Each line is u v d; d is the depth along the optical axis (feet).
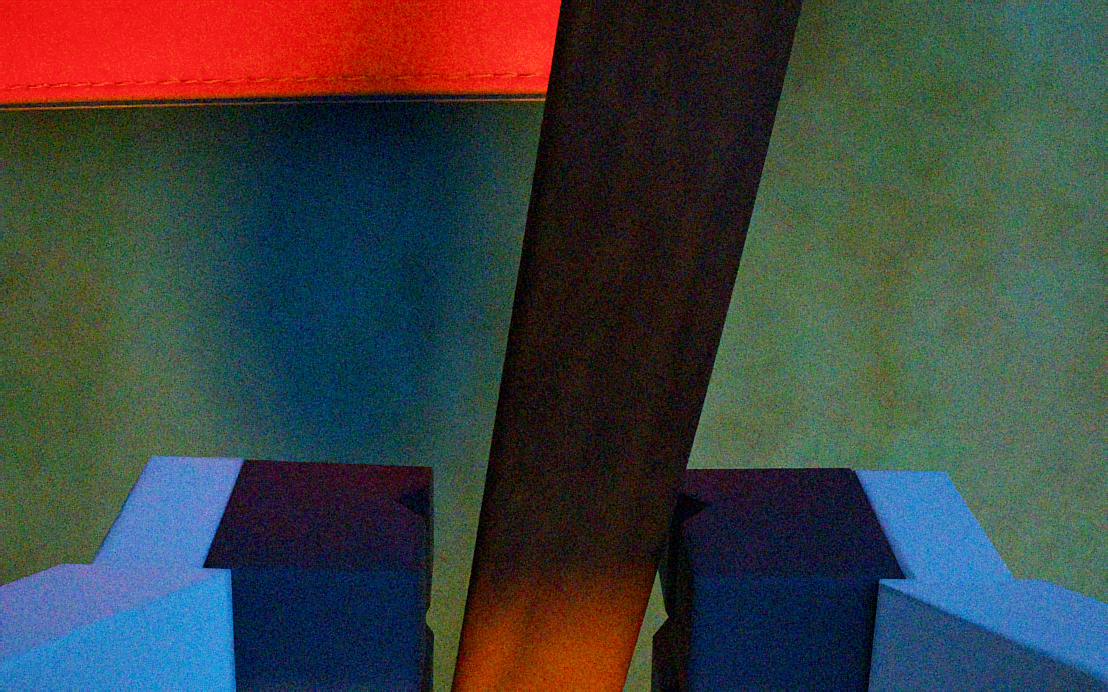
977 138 0.717
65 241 0.814
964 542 0.275
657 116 0.257
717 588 0.263
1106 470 0.710
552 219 0.260
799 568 0.266
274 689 0.266
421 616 0.273
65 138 0.812
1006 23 0.713
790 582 0.263
